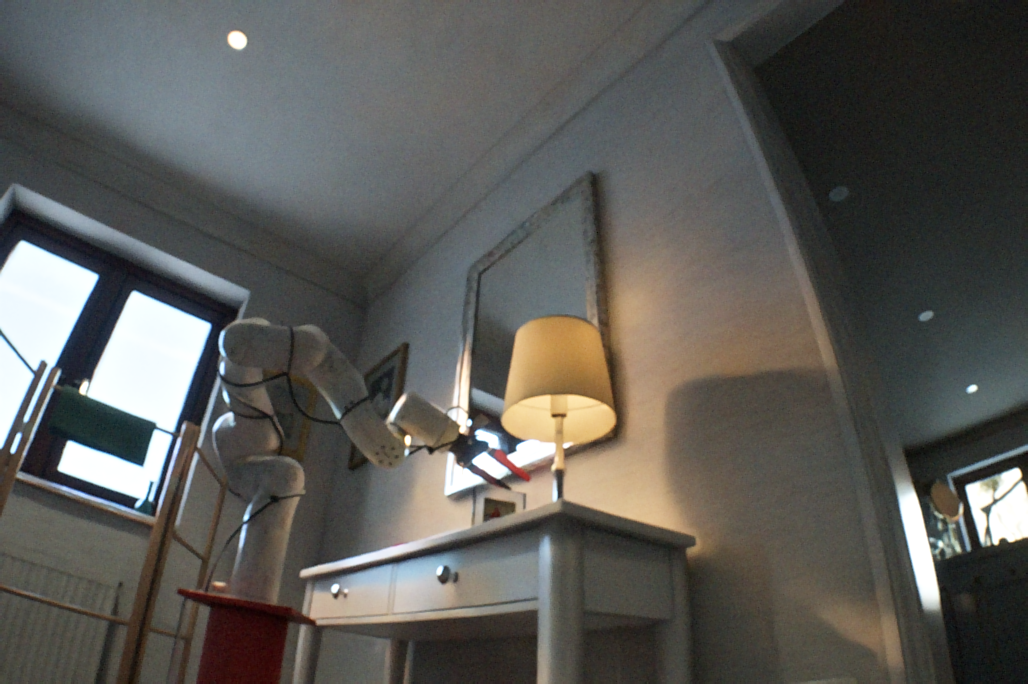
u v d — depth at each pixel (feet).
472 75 6.413
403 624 3.458
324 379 3.602
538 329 3.690
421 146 7.321
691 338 3.815
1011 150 6.369
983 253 8.116
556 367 3.443
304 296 9.072
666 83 5.217
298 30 5.919
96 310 7.289
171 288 8.218
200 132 7.110
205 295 8.566
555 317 3.709
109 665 5.142
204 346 8.259
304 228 8.673
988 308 9.321
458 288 7.113
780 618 2.543
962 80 5.675
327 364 3.600
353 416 3.538
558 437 3.515
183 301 8.311
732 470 3.153
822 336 2.938
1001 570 5.451
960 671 5.358
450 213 8.151
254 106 6.787
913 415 13.163
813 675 2.276
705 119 4.549
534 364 3.515
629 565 2.758
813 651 2.332
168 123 6.962
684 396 3.670
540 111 6.765
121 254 7.779
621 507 3.715
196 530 6.499
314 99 6.717
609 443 4.051
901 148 6.670
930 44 5.386
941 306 9.387
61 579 5.003
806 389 2.964
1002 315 9.466
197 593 2.929
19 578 4.718
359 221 8.519
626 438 3.938
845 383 2.725
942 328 9.959
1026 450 13.020
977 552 5.767
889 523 2.277
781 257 3.436
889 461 2.430
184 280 8.270
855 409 2.631
